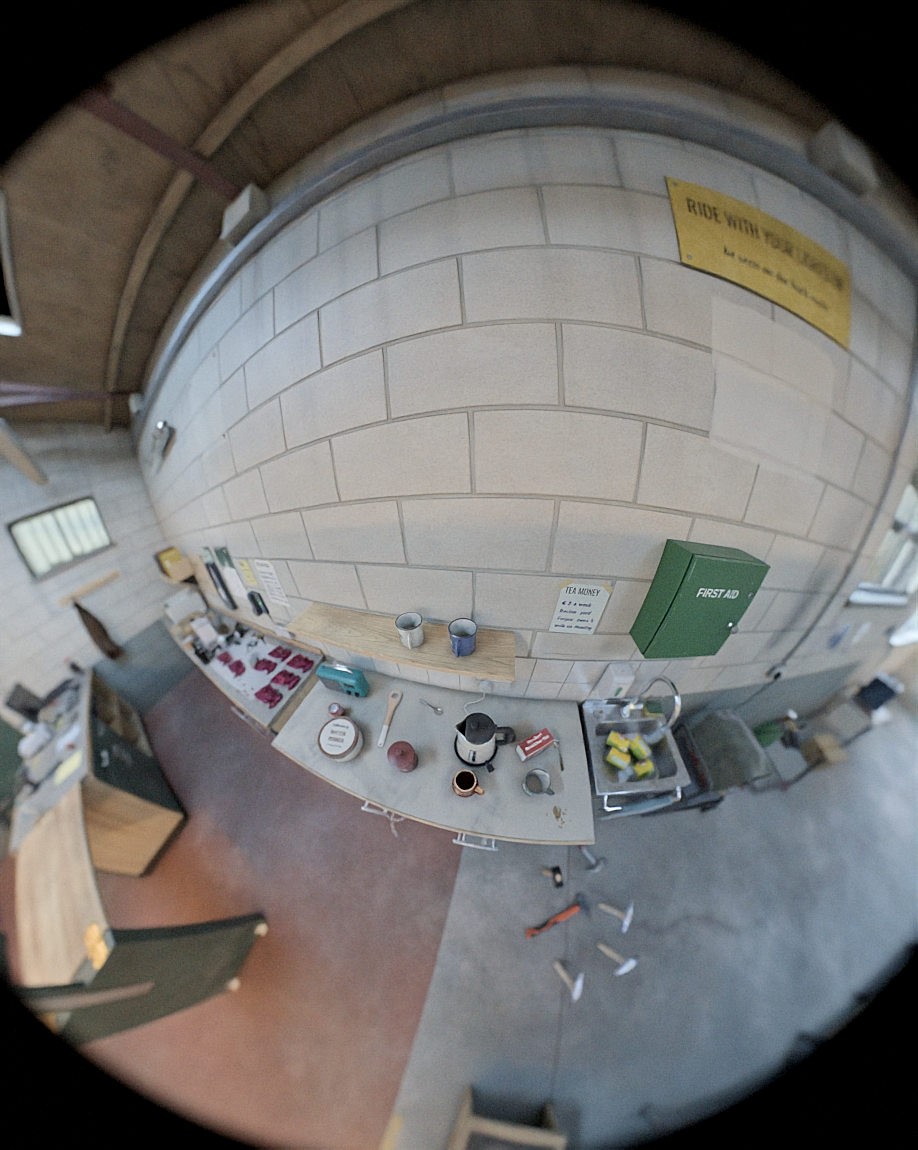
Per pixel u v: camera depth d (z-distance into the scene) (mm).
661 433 328
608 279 185
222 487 776
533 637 717
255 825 668
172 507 1077
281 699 873
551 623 662
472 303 299
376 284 293
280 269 251
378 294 310
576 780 521
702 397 243
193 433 654
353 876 554
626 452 382
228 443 635
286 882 426
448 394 430
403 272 270
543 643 715
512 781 569
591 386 337
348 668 926
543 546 557
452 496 560
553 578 592
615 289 194
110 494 795
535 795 489
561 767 576
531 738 652
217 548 1039
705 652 414
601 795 467
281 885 401
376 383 445
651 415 319
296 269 259
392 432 505
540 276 227
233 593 1268
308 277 277
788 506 223
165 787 535
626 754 598
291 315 348
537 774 560
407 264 256
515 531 559
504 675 556
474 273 254
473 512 564
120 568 989
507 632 711
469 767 636
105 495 746
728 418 231
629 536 471
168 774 679
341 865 599
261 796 859
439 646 677
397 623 677
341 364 428
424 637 719
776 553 291
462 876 591
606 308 228
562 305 255
